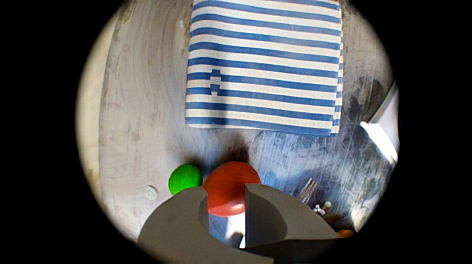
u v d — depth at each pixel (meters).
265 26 0.169
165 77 0.187
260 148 0.190
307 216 0.057
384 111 0.161
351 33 0.168
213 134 0.191
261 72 0.174
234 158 0.193
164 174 0.201
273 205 0.069
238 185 0.140
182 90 0.188
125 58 0.187
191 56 0.170
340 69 0.170
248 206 0.095
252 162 0.192
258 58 0.173
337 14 0.160
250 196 0.091
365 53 0.169
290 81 0.174
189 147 0.195
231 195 0.137
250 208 0.091
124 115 0.196
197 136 0.193
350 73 0.173
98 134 0.203
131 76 0.190
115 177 0.208
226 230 0.205
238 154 0.192
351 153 0.184
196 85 0.168
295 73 0.172
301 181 0.191
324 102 0.172
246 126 0.180
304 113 0.174
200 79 0.167
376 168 0.184
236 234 0.205
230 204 0.136
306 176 0.190
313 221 0.053
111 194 0.212
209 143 0.193
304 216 0.057
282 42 0.169
